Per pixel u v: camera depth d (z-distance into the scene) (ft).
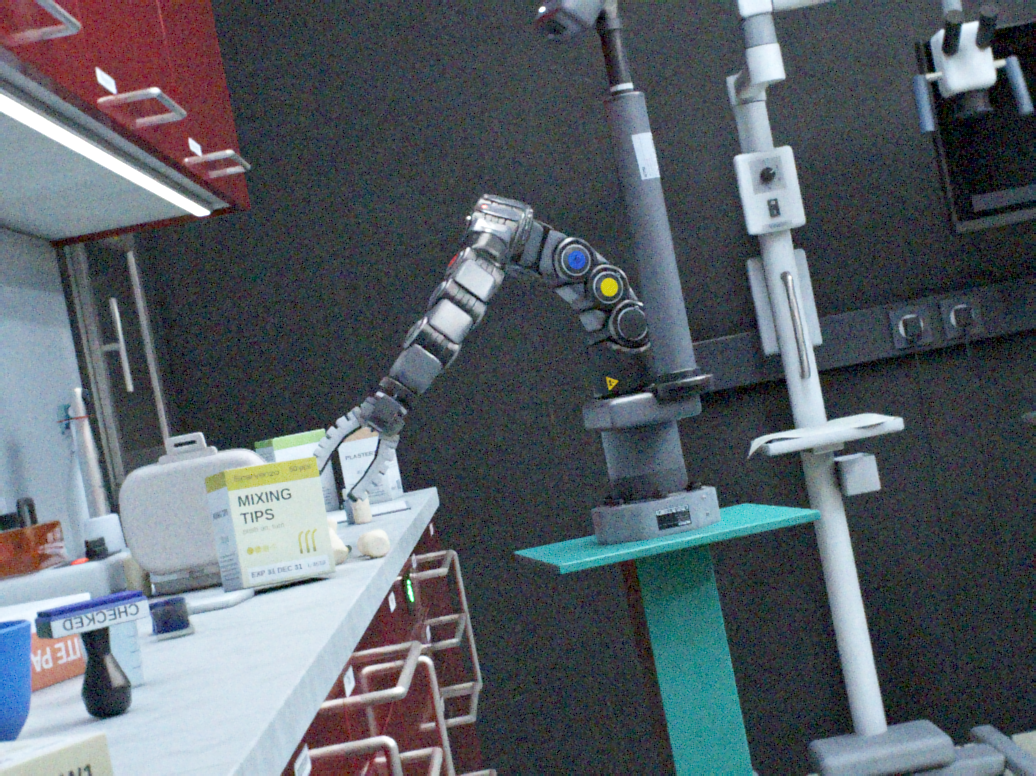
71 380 11.321
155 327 14.568
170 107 8.310
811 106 14.932
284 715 3.788
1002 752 13.647
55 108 7.331
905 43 14.932
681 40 14.928
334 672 4.736
